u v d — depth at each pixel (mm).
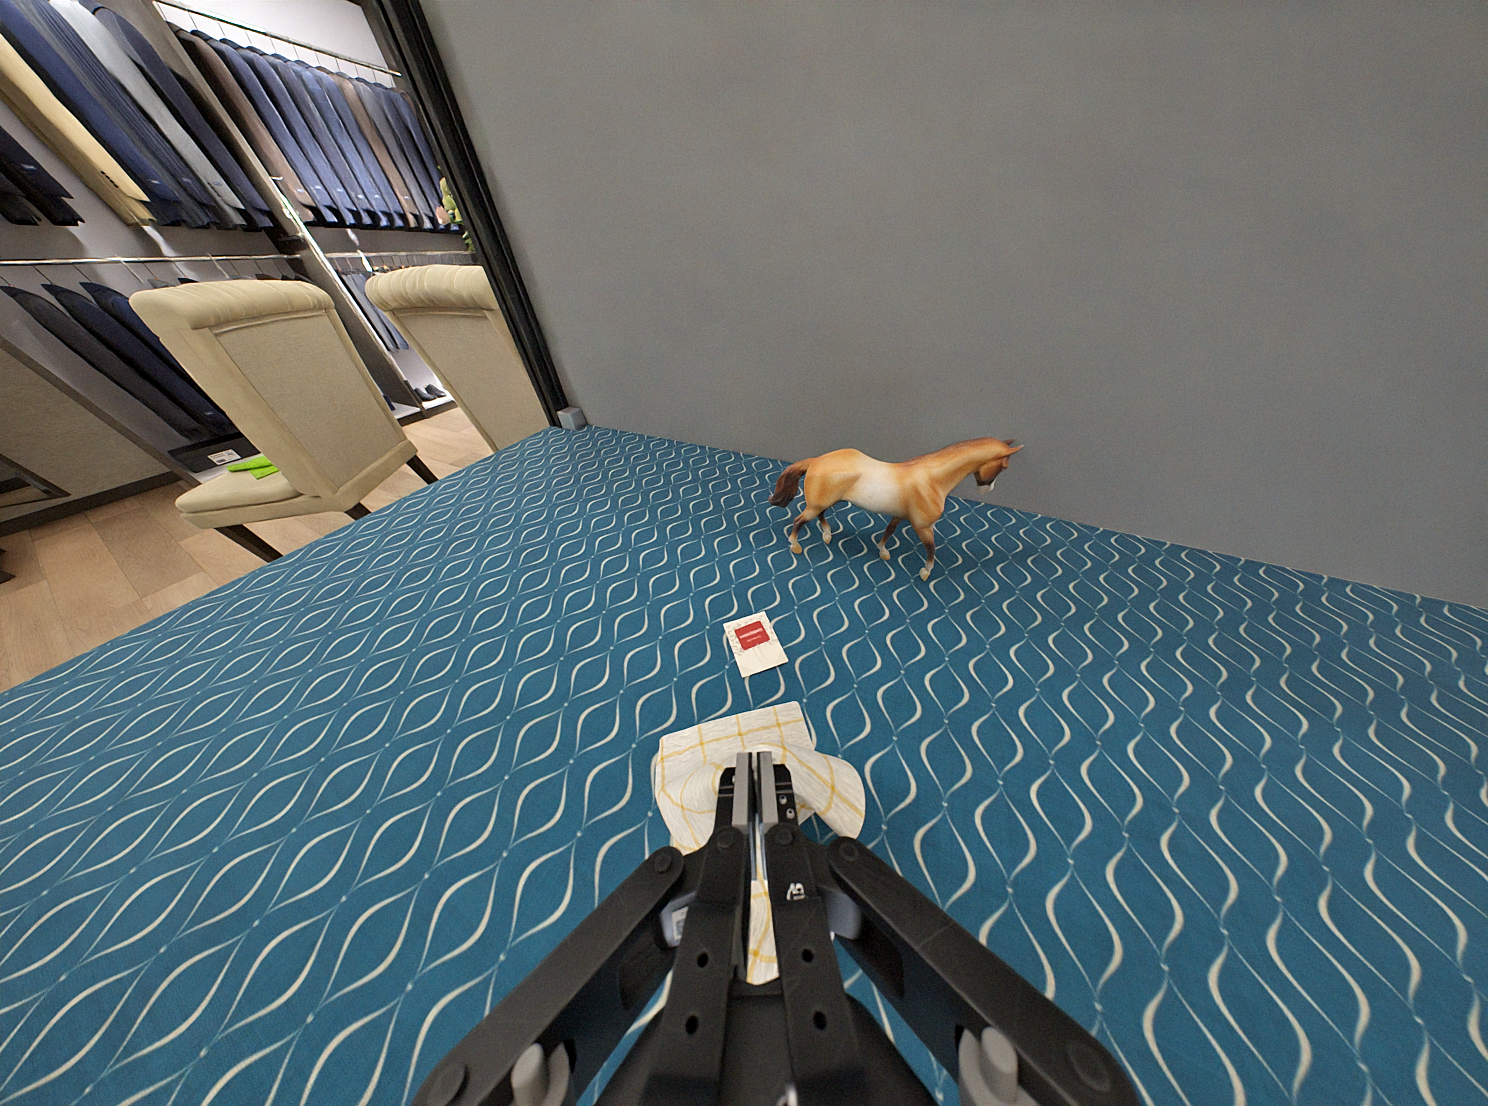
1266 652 276
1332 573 337
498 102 389
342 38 2136
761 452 563
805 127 301
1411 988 145
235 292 824
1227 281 254
